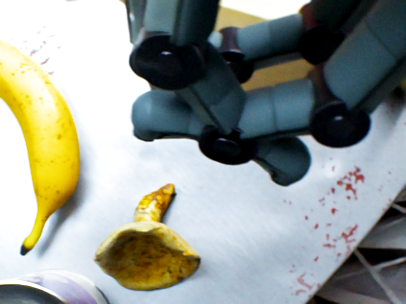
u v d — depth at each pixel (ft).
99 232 0.837
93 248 0.836
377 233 1.907
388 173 0.757
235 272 0.792
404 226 1.670
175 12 0.262
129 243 0.711
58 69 0.879
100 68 0.865
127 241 0.702
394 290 1.353
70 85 0.871
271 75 0.676
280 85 0.329
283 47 0.381
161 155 0.832
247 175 0.804
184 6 0.253
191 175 0.820
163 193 0.782
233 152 0.370
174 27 0.272
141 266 0.776
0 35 0.908
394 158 0.757
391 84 0.254
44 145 0.754
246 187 0.802
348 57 0.261
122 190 0.837
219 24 0.644
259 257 0.787
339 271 1.988
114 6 0.874
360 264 1.820
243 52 0.407
